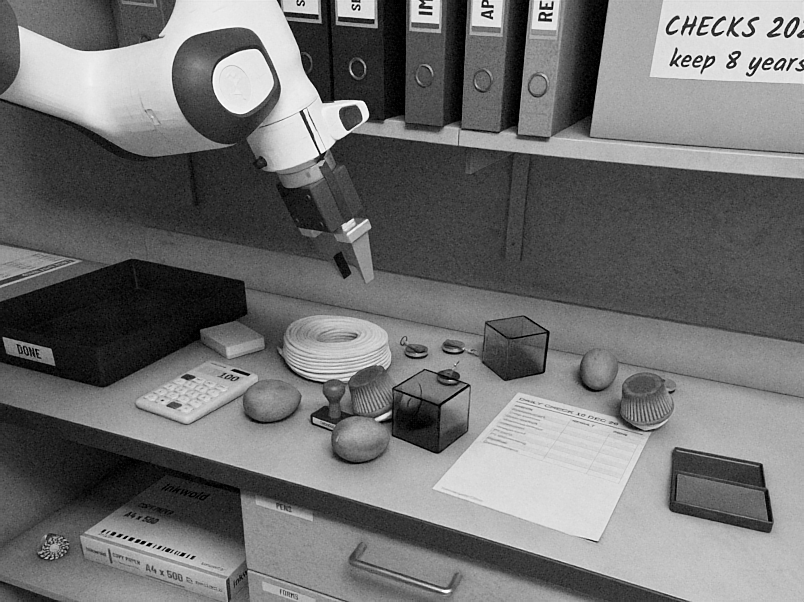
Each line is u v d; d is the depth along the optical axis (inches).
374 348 44.90
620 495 35.59
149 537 52.30
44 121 60.58
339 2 35.16
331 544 36.84
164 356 47.07
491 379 46.37
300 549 37.86
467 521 33.28
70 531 55.81
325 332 47.48
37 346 43.58
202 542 51.96
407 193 50.98
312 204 31.19
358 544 36.11
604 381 44.46
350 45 35.81
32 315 49.55
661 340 47.72
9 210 66.19
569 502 34.85
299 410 41.75
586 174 45.84
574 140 33.85
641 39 31.93
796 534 33.74
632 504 35.06
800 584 30.80
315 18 36.03
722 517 33.98
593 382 44.51
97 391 42.79
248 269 58.24
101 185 61.14
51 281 59.78
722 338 46.21
